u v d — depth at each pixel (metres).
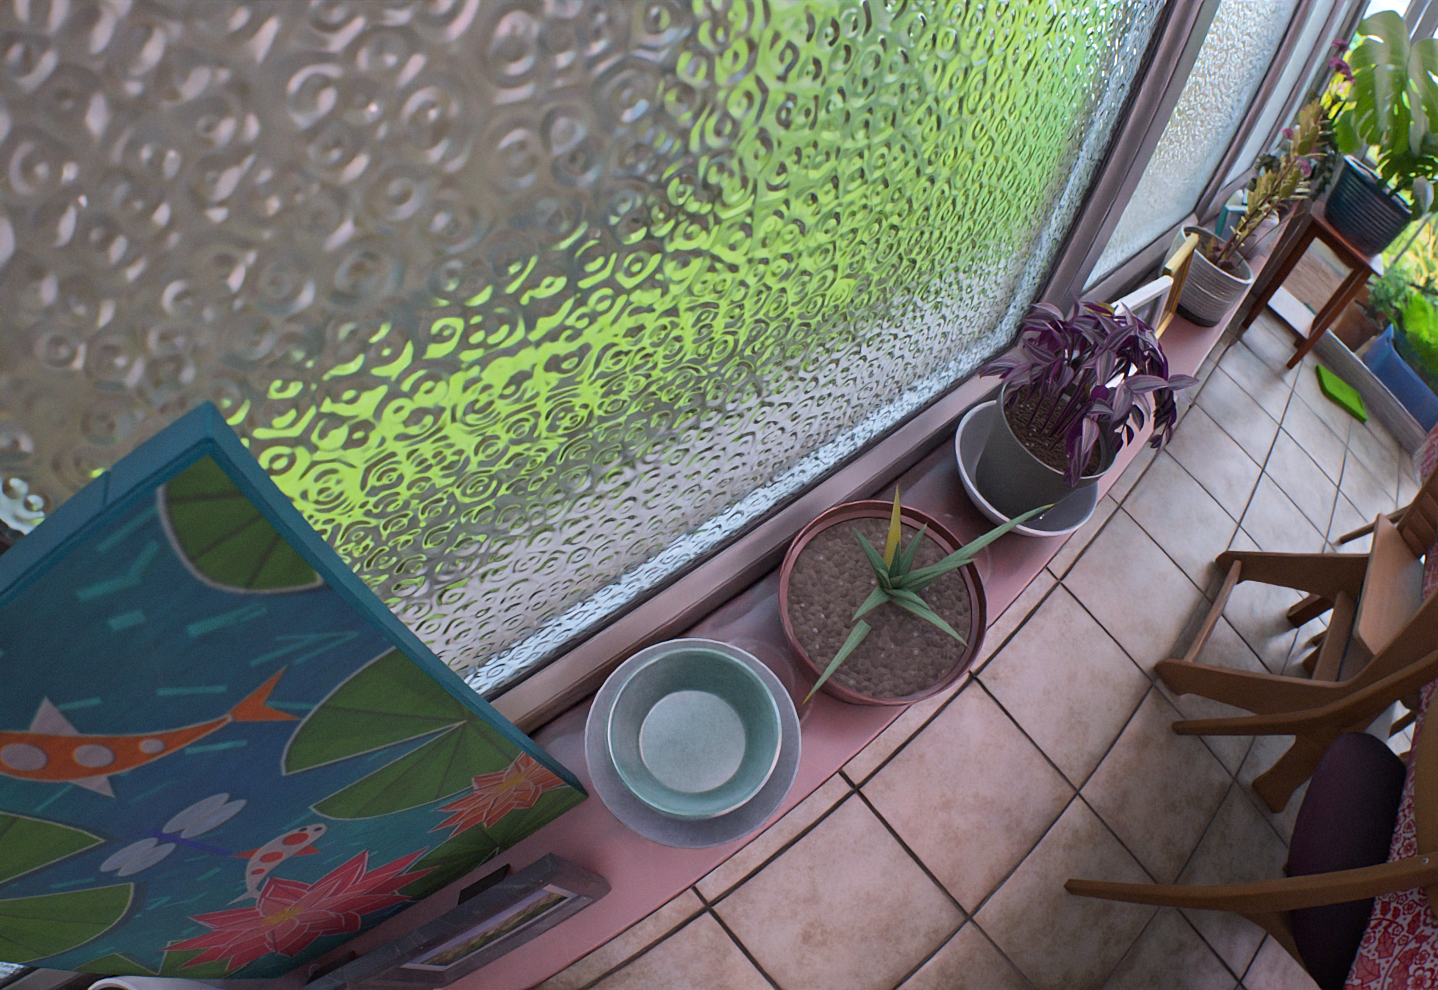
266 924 0.243
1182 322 0.793
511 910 0.315
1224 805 0.897
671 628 0.479
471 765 0.270
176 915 0.182
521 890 0.287
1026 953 0.784
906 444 0.561
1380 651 0.584
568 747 0.444
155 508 0.100
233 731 0.153
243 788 0.170
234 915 0.215
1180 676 1.013
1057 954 0.776
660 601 0.459
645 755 0.337
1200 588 1.190
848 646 0.403
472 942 0.316
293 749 0.178
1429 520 0.666
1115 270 0.747
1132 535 1.271
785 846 0.916
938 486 0.592
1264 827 0.855
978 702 1.056
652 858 0.399
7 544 0.100
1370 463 1.471
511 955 0.349
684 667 0.346
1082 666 1.092
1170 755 0.973
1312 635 1.105
